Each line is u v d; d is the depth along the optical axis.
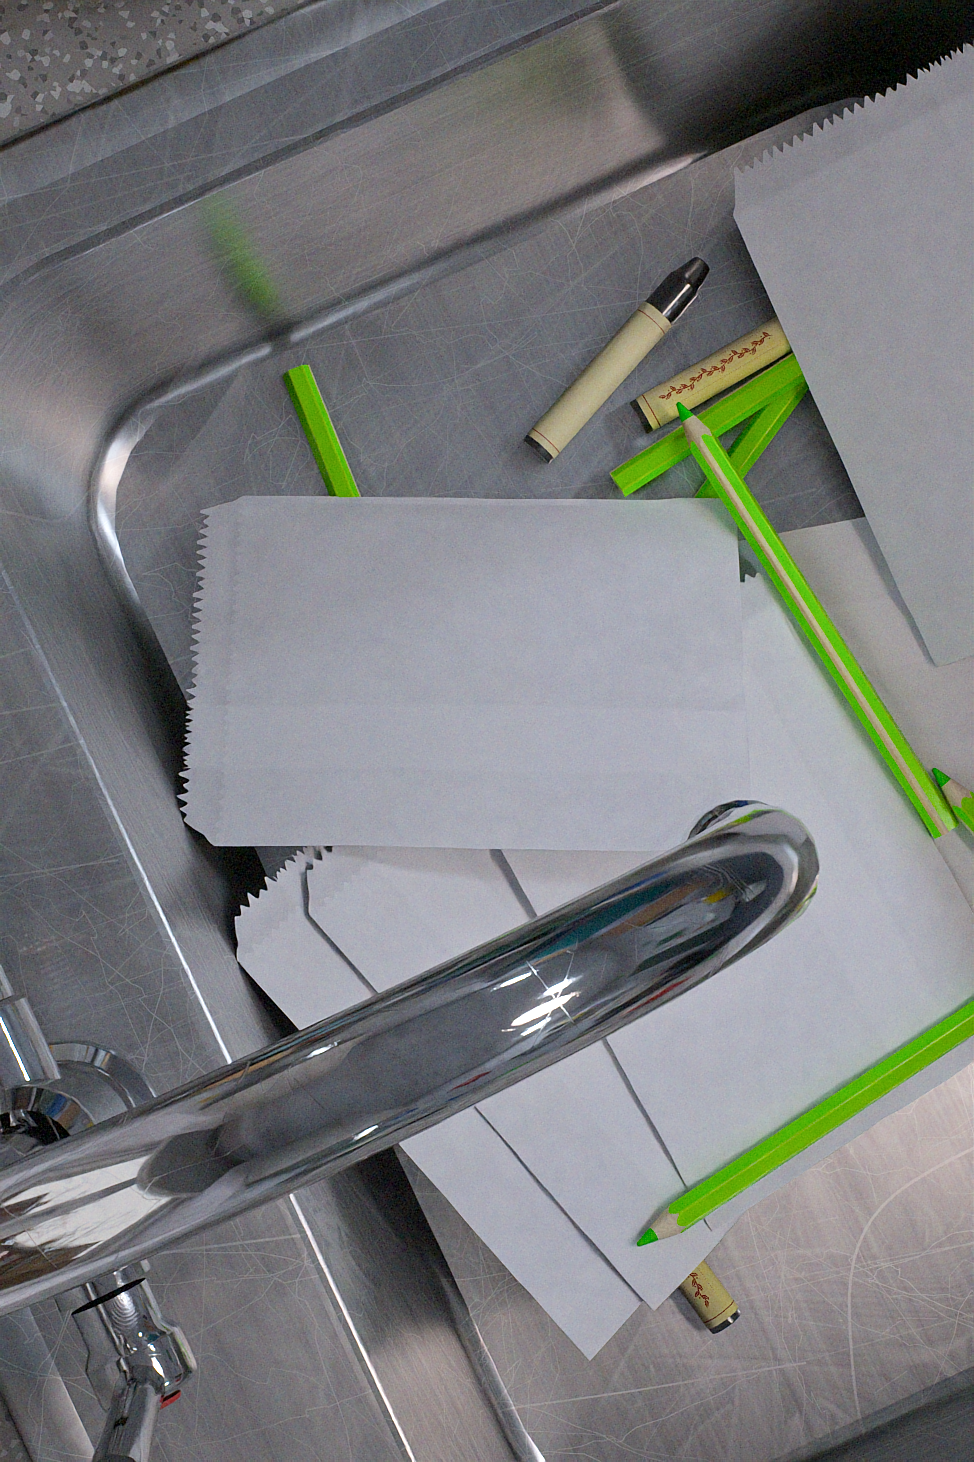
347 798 0.882
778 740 0.931
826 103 0.959
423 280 0.957
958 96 0.873
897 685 0.948
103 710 0.833
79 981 0.778
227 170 0.786
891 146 0.892
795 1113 0.913
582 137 0.895
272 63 0.786
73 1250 0.427
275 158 0.788
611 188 0.957
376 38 0.787
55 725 0.781
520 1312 0.946
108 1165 0.423
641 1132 0.898
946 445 0.914
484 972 0.431
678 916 0.449
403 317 0.958
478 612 0.917
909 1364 0.945
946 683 0.949
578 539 0.935
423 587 0.923
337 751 0.891
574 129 0.883
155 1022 0.778
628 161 0.944
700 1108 0.903
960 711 0.949
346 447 0.956
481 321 0.958
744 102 0.939
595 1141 0.891
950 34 0.914
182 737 0.948
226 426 0.957
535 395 0.957
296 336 0.956
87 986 0.778
